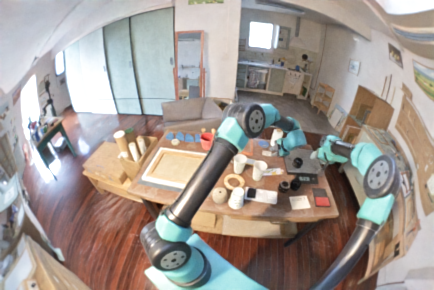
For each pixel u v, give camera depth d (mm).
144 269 925
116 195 1524
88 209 1280
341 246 1026
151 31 2082
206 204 771
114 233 1147
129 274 839
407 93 651
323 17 2456
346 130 2075
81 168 1763
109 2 1523
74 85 2808
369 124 1481
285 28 3492
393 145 1113
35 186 1079
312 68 4279
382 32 774
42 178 1330
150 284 813
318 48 3832
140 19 1938
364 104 1642
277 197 811
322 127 3043
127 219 1310
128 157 1090
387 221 807
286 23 3604
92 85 2746
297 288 777
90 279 545
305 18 3262
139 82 2690
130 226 1253
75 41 1987
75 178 1590
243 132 426
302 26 3536
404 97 803
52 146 2057
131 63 2431
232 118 442
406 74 531
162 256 306
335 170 1972
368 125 1493
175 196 799
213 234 1292
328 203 736
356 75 2220
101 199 1436
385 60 1155
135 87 2730
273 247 1171
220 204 775
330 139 501
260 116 453
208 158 422
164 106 1923
